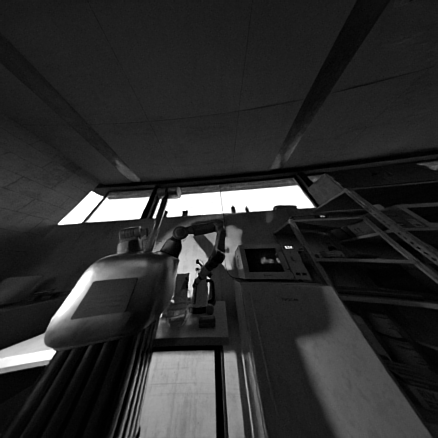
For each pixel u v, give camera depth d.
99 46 1.136
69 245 1.629
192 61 1.173
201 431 0.780
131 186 2.520
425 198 1.354
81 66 1.231
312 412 0.442
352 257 0.936
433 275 0.784
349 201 1.353
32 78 1.323
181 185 2.521
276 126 1.669
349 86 1.414
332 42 1.165
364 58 1.268
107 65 1.213
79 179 2.173
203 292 0.821
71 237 1.706
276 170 2.360
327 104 1.520
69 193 2.028
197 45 1.107
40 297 1.078
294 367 0.487
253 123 1.620
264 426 0.446
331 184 1.381
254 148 1.928
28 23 1.093
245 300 0.608
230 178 2.376
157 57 1.159
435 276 0.781
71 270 1.421
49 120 1.617
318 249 1.302
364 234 1.113
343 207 1.473
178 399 0.841
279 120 1.611
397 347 0.790
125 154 1.979
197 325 0.585
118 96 1.386
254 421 0.642
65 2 1.012
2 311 0.817
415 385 0.611
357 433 0.425
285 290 0.621
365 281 1.085
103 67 1.224
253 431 0.710
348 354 0.501
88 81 1.307
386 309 0.993
